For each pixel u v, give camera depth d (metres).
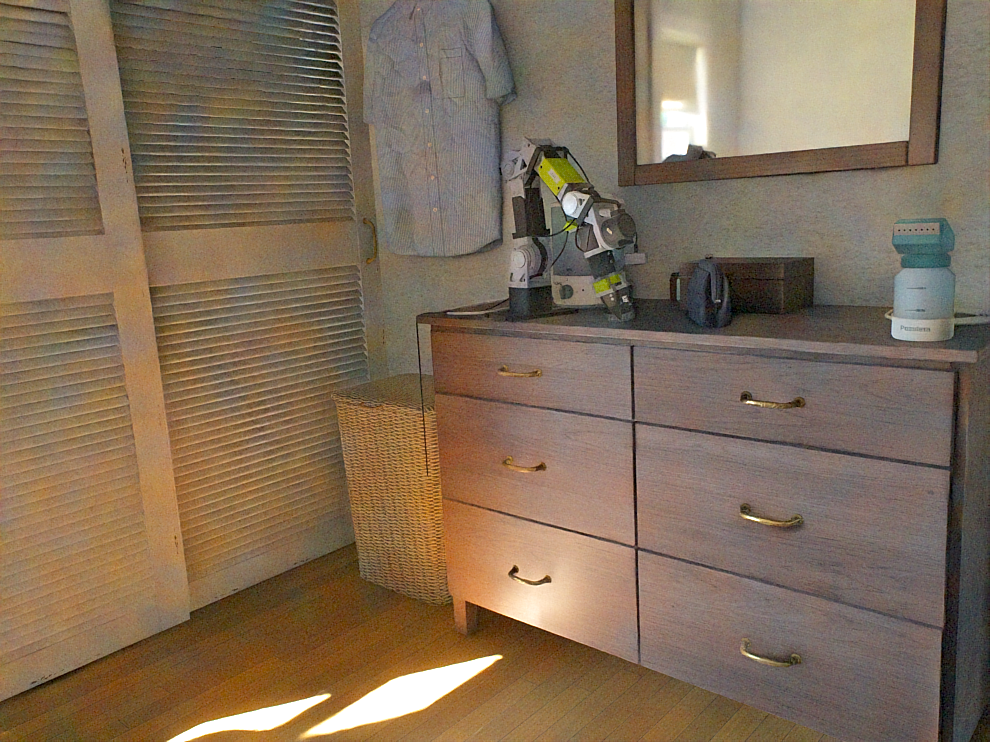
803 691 1.534
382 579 2.463
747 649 1.594
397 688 1.944
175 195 2.242
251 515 2.499
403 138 2.468
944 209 1.652
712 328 1.574
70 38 1.979
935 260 1.310
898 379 1.327
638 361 1.638
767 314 1.716
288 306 2.517
